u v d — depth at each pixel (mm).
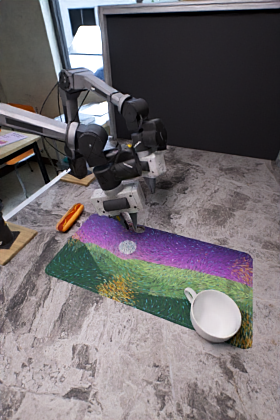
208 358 457
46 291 577
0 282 599
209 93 1044
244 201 868
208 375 434
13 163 2076
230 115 1070
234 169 1065
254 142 1107
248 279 596
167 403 403
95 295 567
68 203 868
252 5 793
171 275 608
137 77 1116
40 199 890
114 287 581
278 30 829
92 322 515
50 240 717
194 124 1159
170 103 1137
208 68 983
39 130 430
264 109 1004
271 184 960
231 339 482
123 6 932
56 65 2061
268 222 773
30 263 647
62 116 1748
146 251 674
